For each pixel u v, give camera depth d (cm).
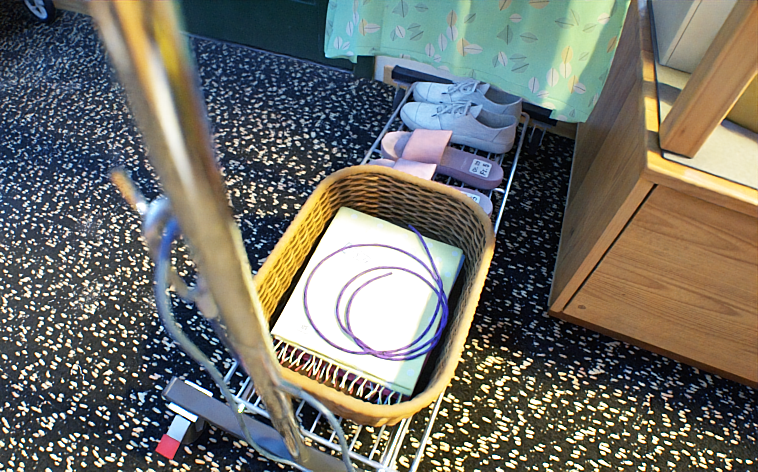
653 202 53.0
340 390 63.8
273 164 110.5
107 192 103.2
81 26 156.8
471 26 60.4
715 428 72.0
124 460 66.7
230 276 21.5
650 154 50.0
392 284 69.9
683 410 74.1
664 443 70.5
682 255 56.6
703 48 58.8
